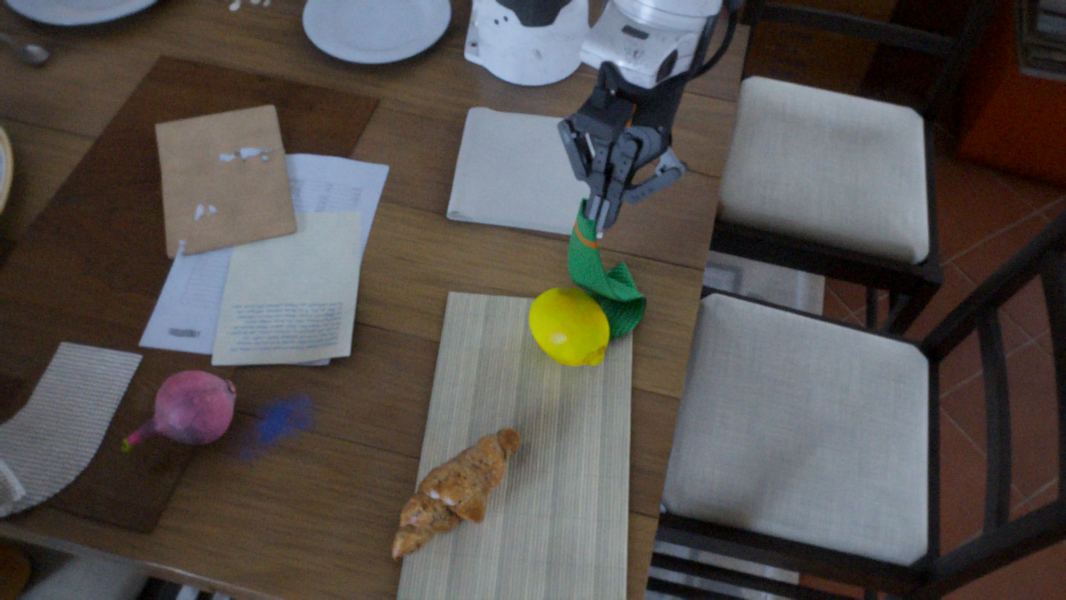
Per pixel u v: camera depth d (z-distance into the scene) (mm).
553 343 887
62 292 965
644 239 1035
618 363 934
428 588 794
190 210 1030
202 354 926
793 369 1272
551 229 1038
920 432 1233
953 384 1814
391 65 1193
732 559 1583
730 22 706
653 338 957
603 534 828
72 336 934
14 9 1236
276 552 812
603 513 839
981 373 1832
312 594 791
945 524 1642
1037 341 1881
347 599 790
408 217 1043
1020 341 1880
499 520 832
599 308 906
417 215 1045
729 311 1330
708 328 1313
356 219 1038
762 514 1154
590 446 878
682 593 1390
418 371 925
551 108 1155
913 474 1195
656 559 1296
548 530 828
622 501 847
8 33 1207
